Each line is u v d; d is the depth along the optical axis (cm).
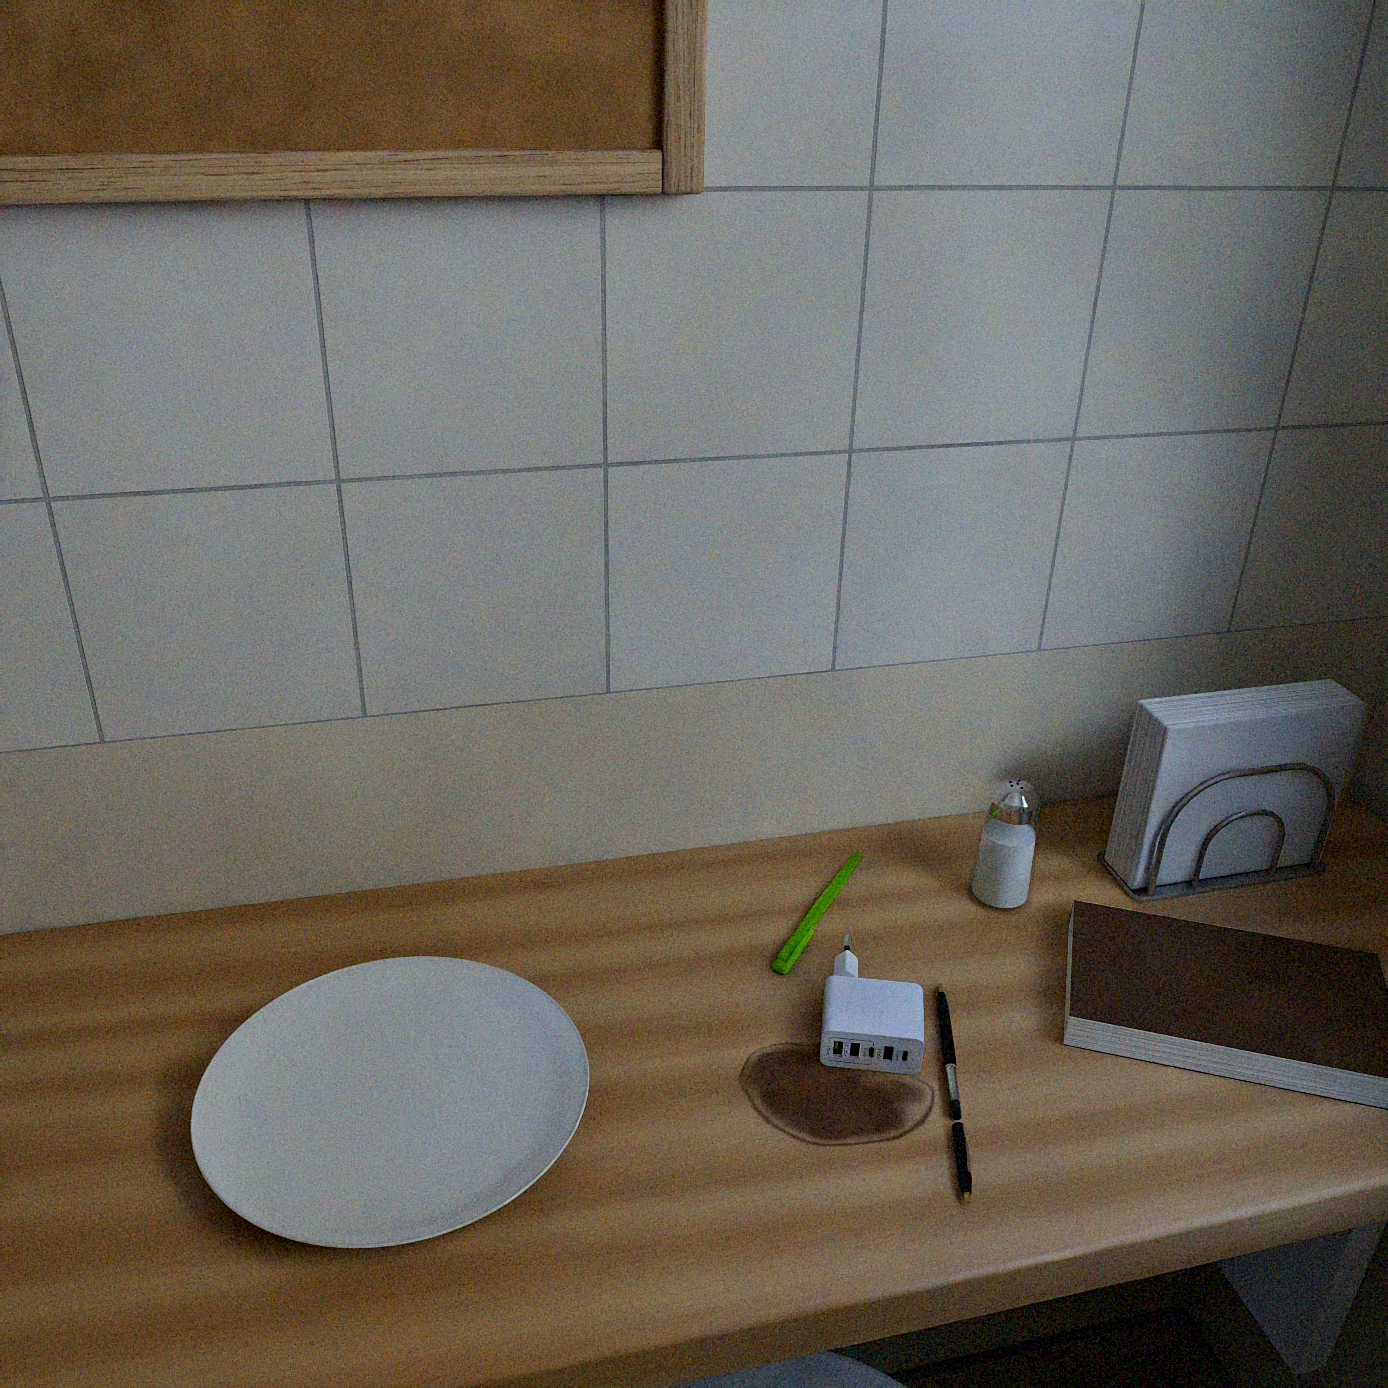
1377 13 72.0
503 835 83.7
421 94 61.0
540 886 83.4
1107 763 93.7
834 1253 59.1
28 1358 53.4
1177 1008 71.0
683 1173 63.0
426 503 72.0
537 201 65.9
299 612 73.1
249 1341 54.4
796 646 82.4
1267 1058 68.1
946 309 74.1
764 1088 68.1
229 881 80.3
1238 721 78.9
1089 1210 61.5
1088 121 70.9
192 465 67.8
